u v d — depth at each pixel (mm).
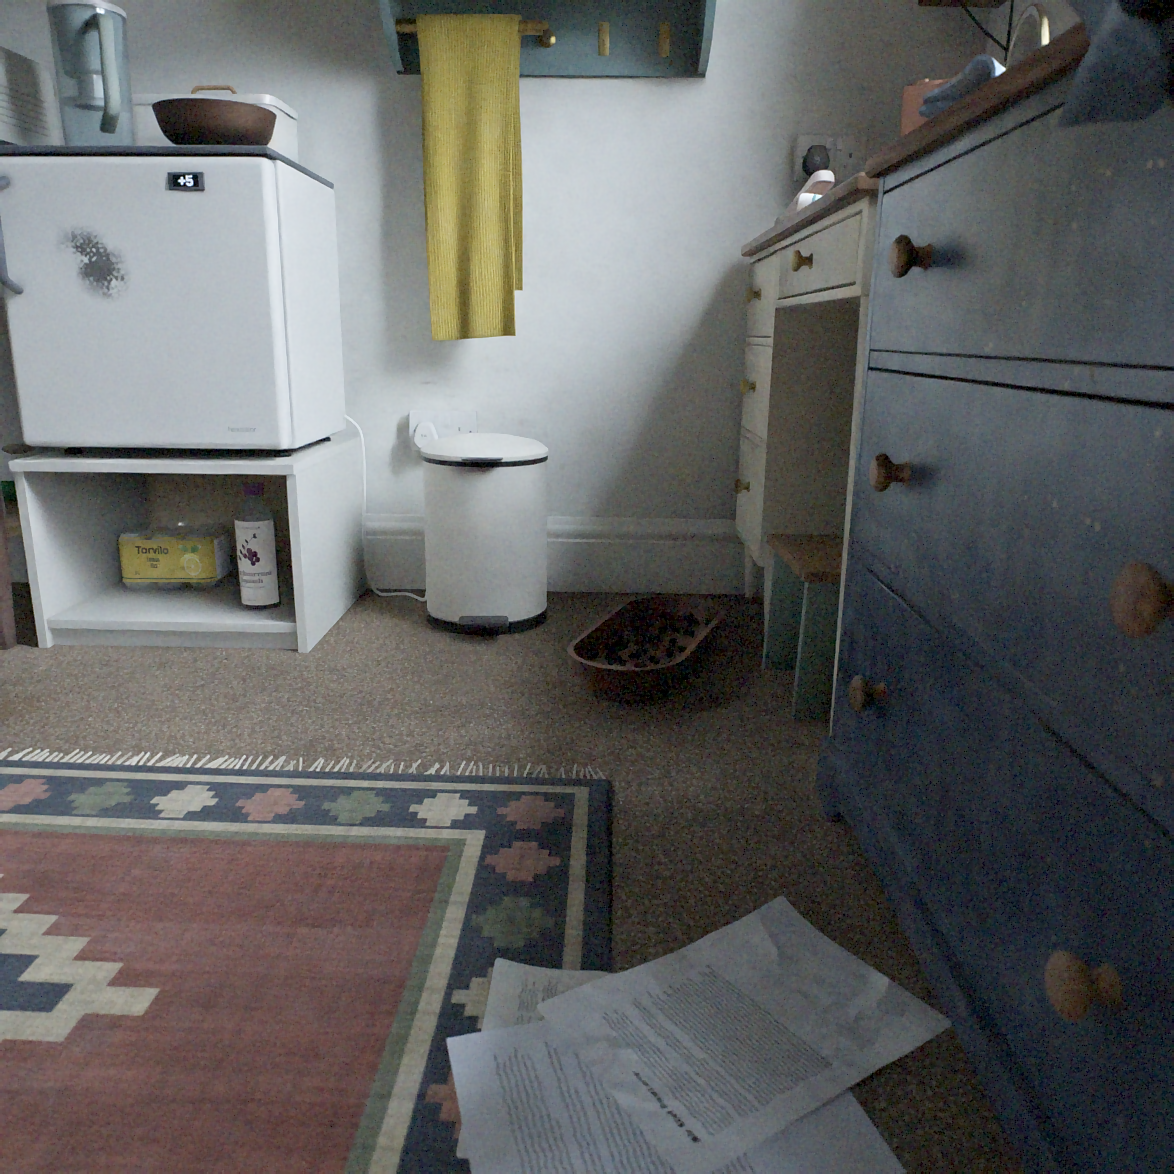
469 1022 797
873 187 1065
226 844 1068
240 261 1551
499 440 1802
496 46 1787
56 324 1581
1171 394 494
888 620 970
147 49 1889
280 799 1172
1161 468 501
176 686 1553
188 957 873
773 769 1287
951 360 809
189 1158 659
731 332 2023
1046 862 621
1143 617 465
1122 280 541
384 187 1954
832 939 923
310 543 1728
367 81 1901
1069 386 603
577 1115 700
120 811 1136
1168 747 490
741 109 1906
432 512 1818
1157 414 505
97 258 1551
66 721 1407
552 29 1859
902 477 914
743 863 1056
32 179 1520
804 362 1681
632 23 1855
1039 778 633
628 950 903
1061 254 614
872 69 1883
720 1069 754
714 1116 708
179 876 1003
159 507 2106
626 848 1084
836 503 1748
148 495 2099
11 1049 755
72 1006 806
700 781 1250
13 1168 646
